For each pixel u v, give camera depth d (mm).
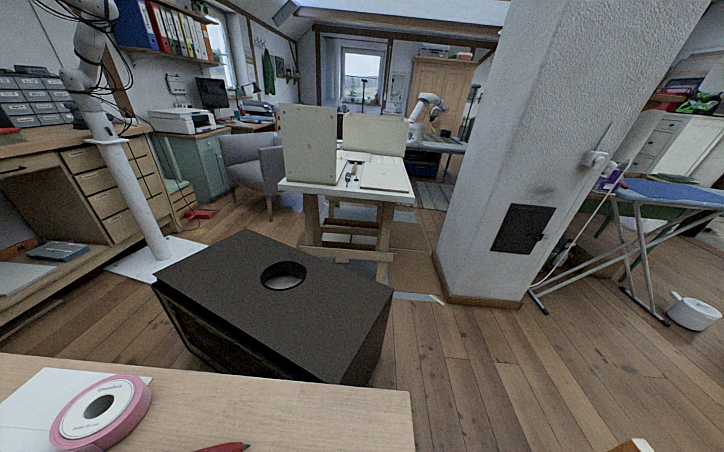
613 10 840
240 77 3852
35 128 1359
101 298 1455
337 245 2074
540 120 1038
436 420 1058
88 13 999
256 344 765
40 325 1276
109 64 1882
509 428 1056
